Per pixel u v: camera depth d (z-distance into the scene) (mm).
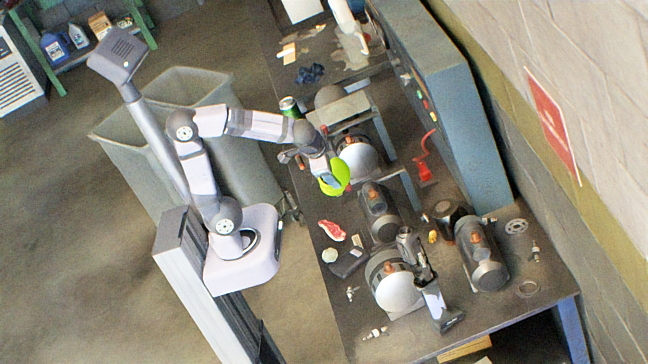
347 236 3009
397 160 3181
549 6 1488
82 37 6869
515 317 2489
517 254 2644
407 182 2878
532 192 2590
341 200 3152
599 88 1424
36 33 7066
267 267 2564
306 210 3193
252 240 2609
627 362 2199
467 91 2519
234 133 2366
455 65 2462
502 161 2910
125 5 7044
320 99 3341
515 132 2425
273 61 4070
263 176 4295
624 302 1968
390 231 2801
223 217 2501
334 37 4004
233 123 2332
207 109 2339
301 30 4185
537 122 2068
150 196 4223
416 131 3255
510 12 1799
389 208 2809
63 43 6844
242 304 2847
